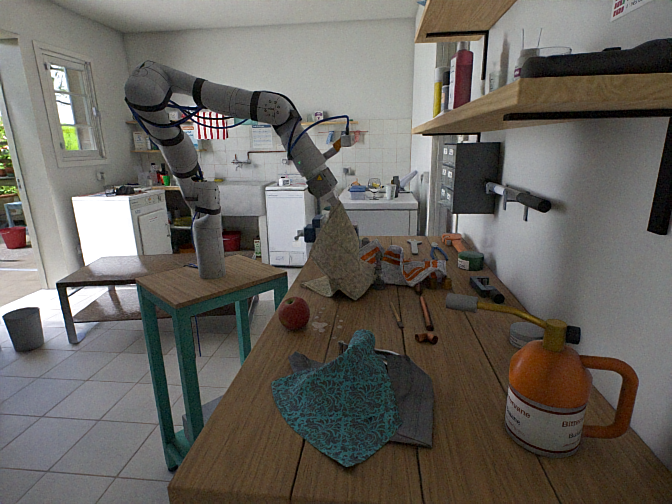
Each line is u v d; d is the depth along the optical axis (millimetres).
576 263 689
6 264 4424
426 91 2929
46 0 3290
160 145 1049
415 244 1477
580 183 678
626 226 551
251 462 485
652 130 501
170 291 1228
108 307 2770
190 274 1388
